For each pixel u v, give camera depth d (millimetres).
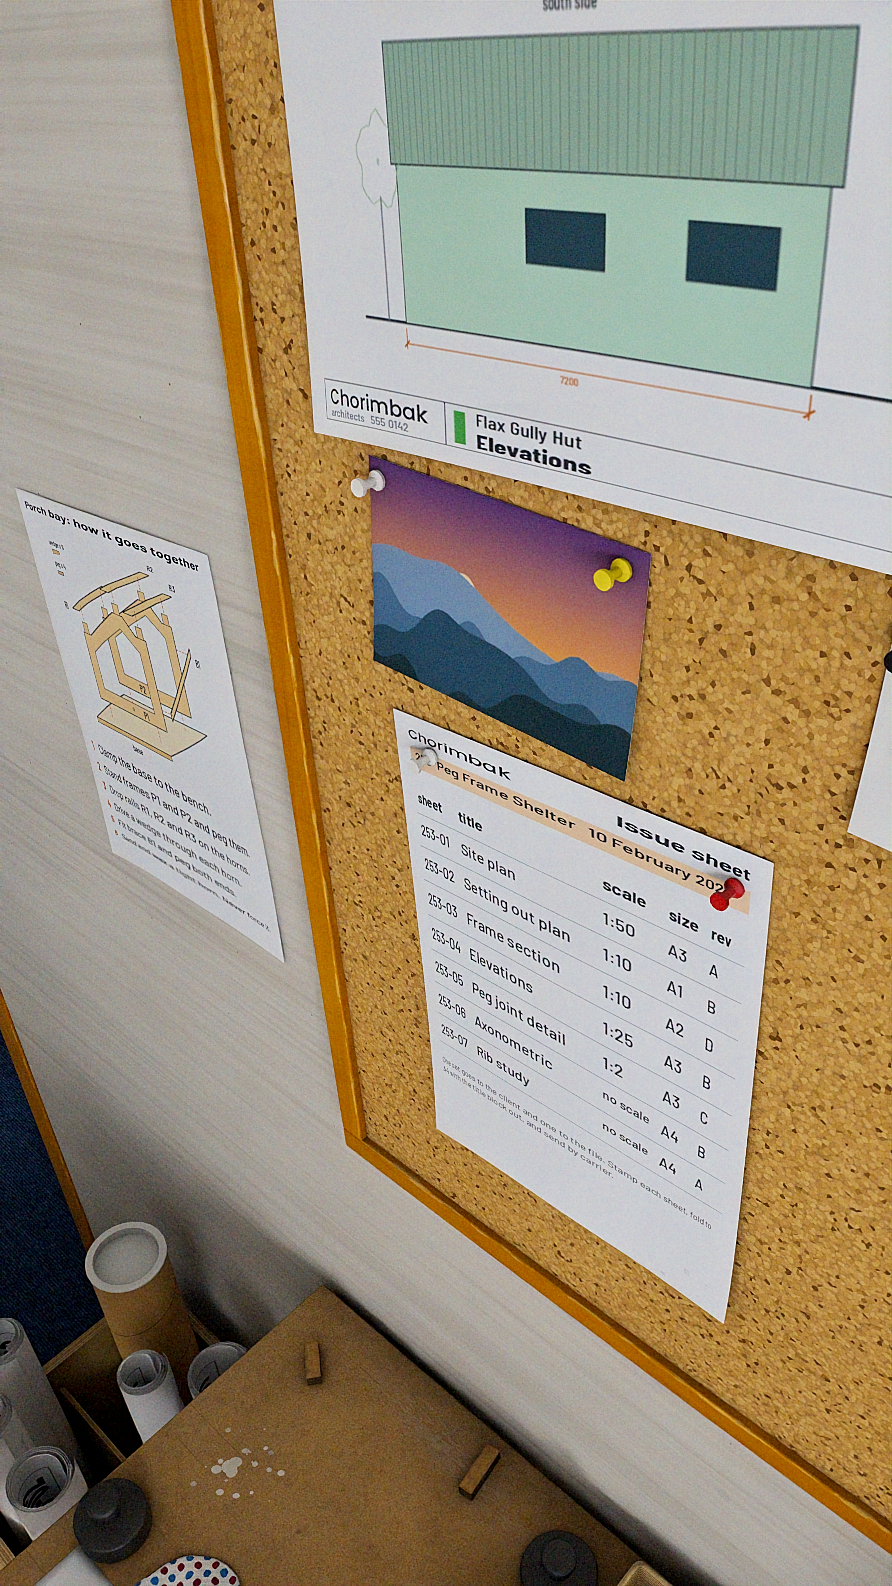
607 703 486
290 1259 1129
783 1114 531
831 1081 501
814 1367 603
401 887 664
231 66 470
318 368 509
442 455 482
